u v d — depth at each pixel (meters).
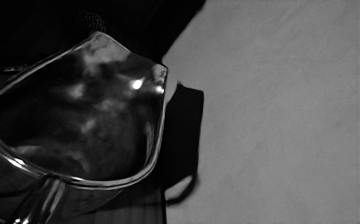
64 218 0.138
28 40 0.255
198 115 0.236
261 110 0.180
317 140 0.141
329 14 0.169
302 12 0.188
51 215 0.072
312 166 0.137
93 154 0.188
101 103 0.173
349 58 0.146
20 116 0.161
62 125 0.180
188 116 0.249
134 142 0.173
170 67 0.326
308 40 0.173
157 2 0.351
